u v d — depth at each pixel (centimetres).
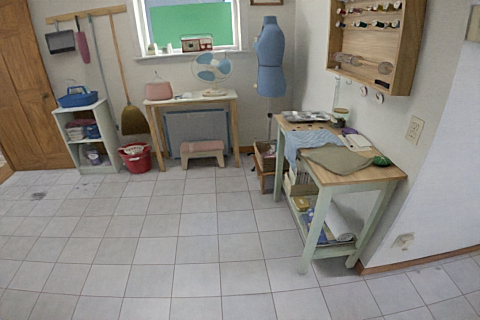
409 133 87.4
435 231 109.8
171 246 157.5
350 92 129.8
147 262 145.4
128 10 181.2
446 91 67.0
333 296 118.1
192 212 187.9
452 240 118.1
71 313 110.6
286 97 237.7
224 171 238.9
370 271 125.5
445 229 109.9
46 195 211.3
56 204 199.1
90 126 229.3
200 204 196.2
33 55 182.5
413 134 85.2
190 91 220.8
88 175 241.5
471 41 55.8
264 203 193.9
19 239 159.8
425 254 123.6
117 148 248.5
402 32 70.6
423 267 126.5
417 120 82.1
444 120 71.6
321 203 98.4
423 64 74.3
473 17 50.7
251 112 245.5
